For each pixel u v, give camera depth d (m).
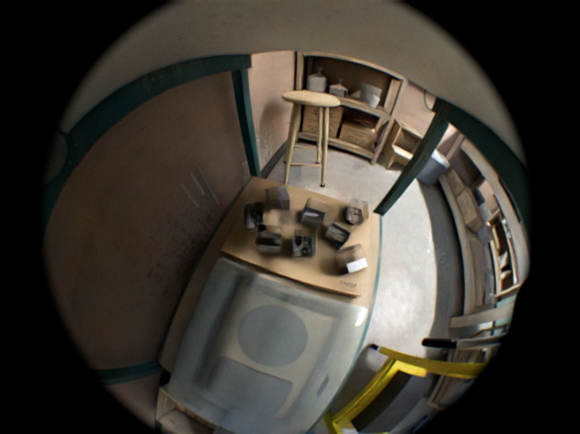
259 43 0.139
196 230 0.518
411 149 1.087
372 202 0.942
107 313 0.108
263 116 0.682
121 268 0.196
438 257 0.682
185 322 0.343
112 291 0.150
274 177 1.050
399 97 0.559
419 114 0.742
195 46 0.070
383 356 0.407
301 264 0.431
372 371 0.365
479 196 0.531
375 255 0.488
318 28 0.062
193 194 0.449
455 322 0.316
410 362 0.184
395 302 0.574
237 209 0.596
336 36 0.078
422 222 0.854
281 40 0.127
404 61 0.071
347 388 0.327
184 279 0.490
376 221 0.569
